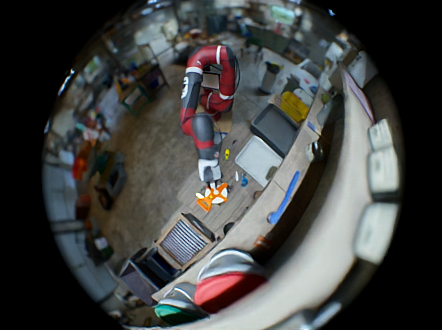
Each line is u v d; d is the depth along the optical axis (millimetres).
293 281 65
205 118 384
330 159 398
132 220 1551
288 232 363
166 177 1708
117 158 1681
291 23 1165
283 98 851
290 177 405
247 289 170
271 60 2353
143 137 1855
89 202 1531
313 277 63
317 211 311
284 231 365
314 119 461
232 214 852
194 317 133
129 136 1874
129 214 1571
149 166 1744
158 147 1807
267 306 58
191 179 905
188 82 402
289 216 376
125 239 1455
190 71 386
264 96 2004
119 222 1523
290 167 412
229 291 169
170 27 1740
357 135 99
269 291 71
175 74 2200
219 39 1498
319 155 372
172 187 1679
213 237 995
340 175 100
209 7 1634
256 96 1999
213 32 1218
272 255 345
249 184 895
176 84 2107
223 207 863
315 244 77
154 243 807
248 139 965
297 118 861
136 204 1614
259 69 2209
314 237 86
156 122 1909
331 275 57
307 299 52
